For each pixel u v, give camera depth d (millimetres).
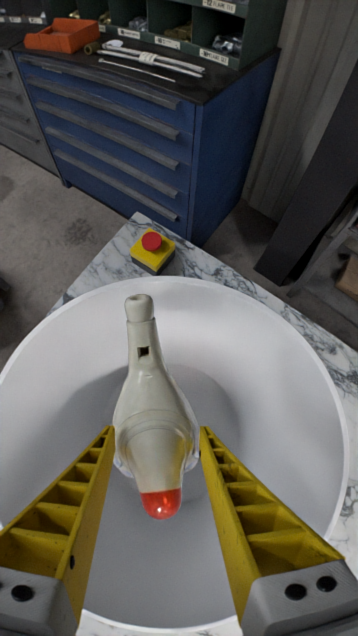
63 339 283
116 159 1149
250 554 55
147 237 592
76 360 342
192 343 427
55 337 269
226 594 196
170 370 577
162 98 727
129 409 147
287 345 261
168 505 105
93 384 445
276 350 285
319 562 54
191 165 935
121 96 832
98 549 267
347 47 692
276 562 62
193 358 508
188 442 134
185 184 1029
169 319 347
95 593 190
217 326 334
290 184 1366
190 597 203
